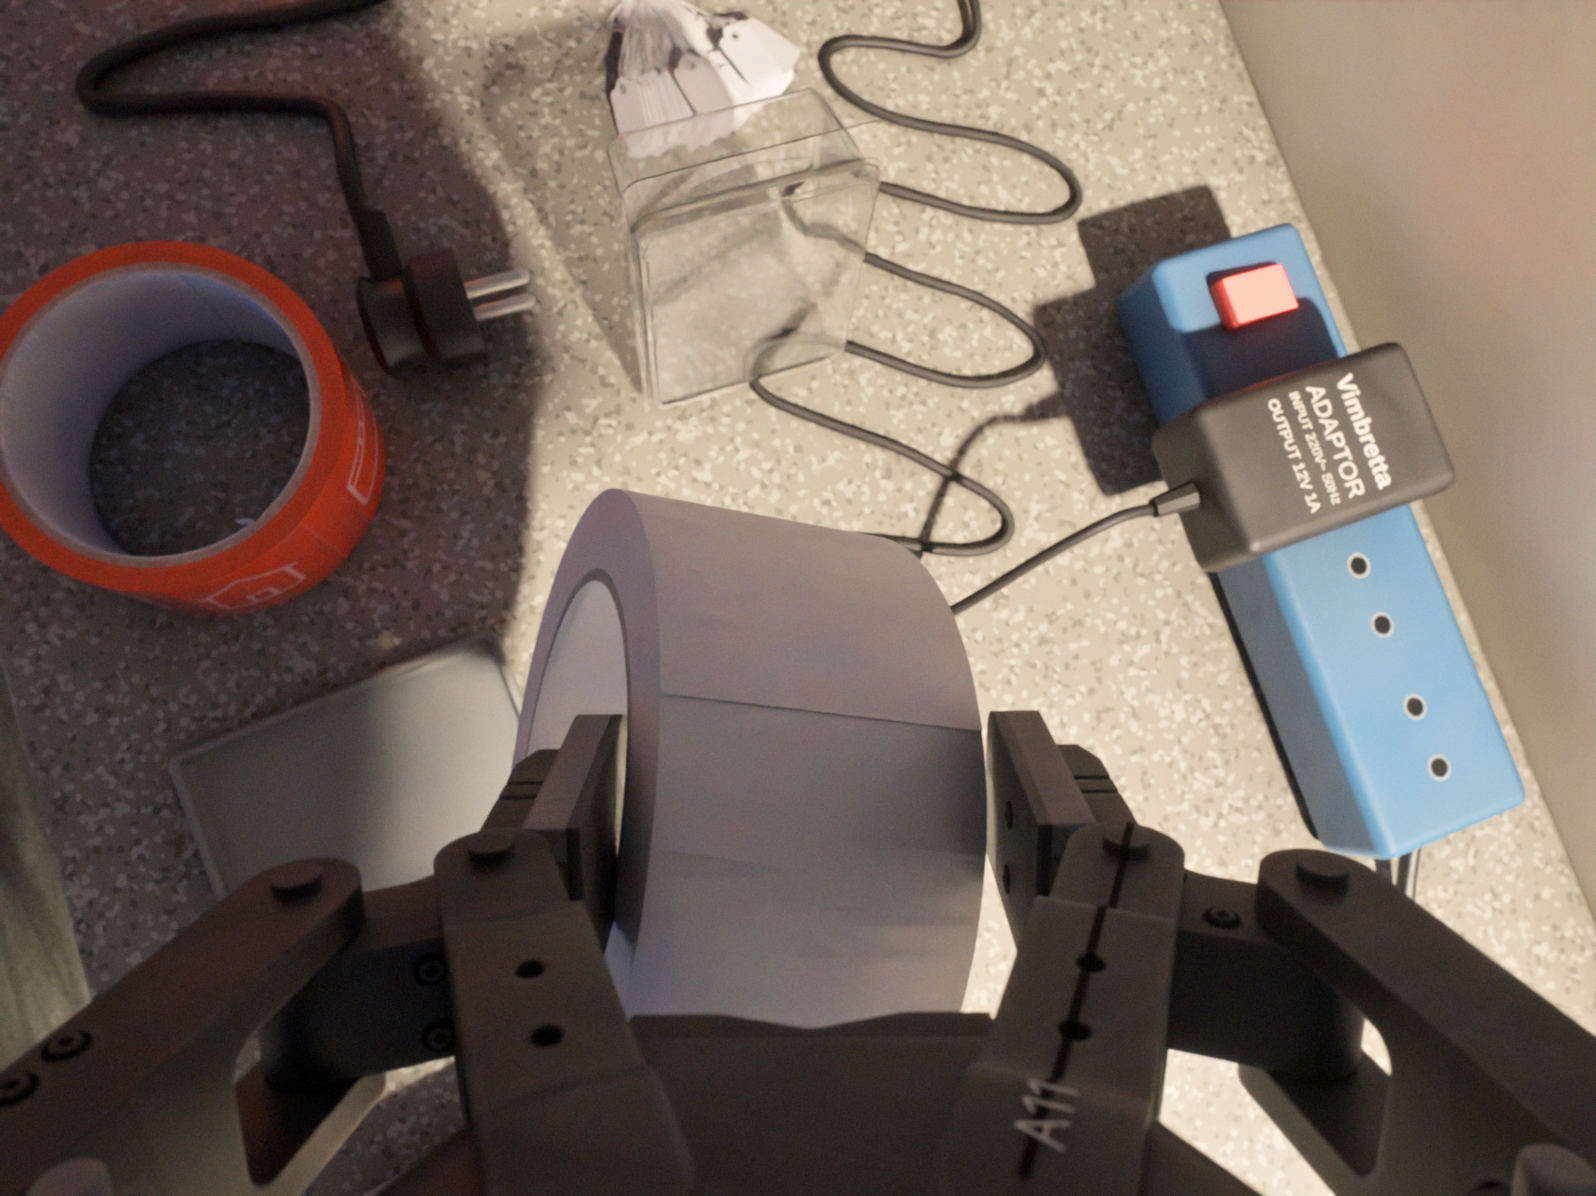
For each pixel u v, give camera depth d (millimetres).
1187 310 365
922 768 161
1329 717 353
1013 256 402
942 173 403
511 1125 75
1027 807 138
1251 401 327
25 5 369
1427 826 350
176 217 365
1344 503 327
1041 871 133
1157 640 387
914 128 402
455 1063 122
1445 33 342
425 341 343
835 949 153
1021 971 94
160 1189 93
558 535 366
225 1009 99
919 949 158
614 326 379
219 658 347
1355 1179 106
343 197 373
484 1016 90
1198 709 386
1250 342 366
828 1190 81
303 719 344
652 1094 78
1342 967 106
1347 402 331
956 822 161
